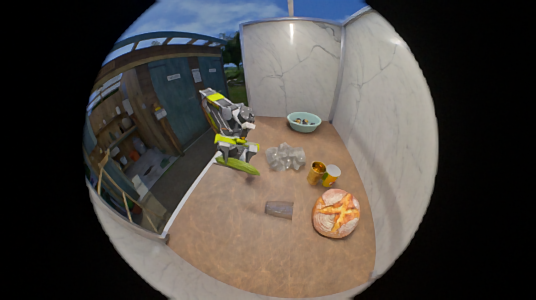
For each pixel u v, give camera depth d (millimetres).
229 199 470
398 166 217
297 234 328
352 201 300
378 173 336
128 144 1817
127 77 851
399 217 133
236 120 383
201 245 296
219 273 214
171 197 1211
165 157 1952
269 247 300
